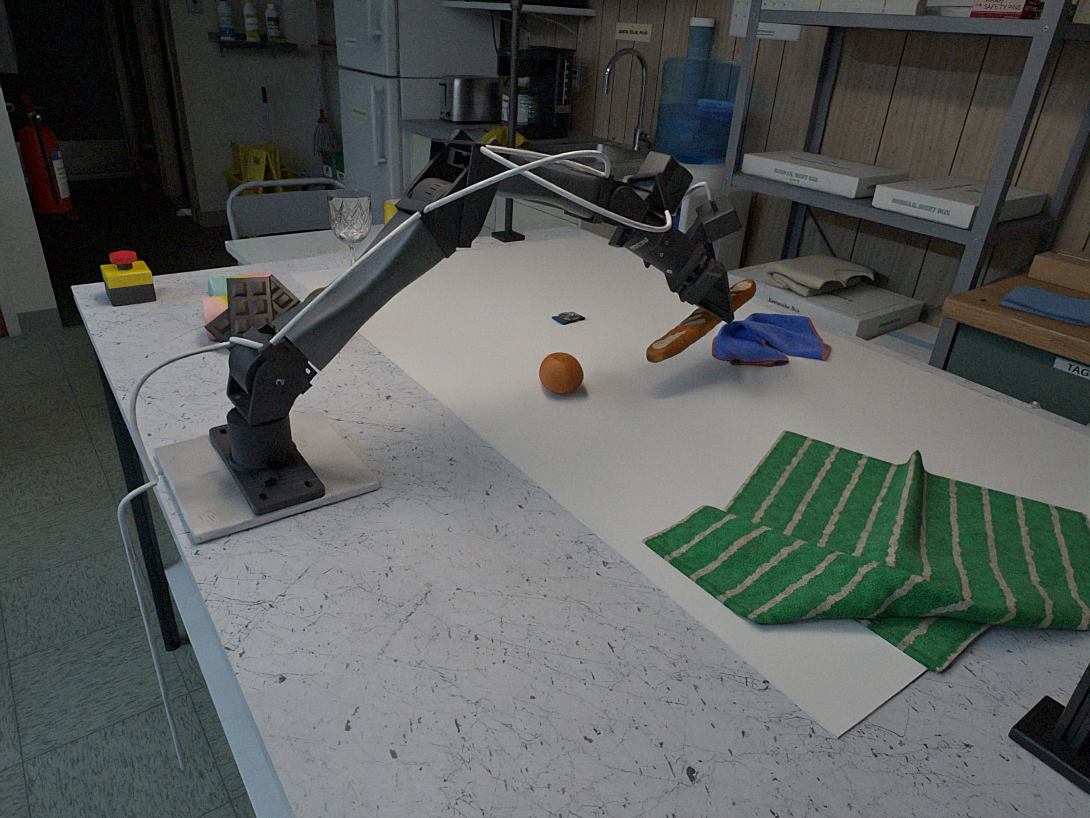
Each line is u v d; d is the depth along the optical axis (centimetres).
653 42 282.8
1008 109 193.0
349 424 95.5
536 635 64.8
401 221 82.7
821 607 67.0
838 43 223.4
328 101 504.3
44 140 316.6
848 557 71.4
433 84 336.4
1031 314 142.1
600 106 313.9
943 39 201.5
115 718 155.3
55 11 551.5
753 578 71.5
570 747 55.0
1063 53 180.8
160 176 554.1
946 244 213.3
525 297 142.0
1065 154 185.3
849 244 237.4
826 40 223.0
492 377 109.8
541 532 77.8
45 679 163.0
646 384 110.7
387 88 325.5
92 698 159.3
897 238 224.4
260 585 68.3
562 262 163.8
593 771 53.3
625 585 71.2
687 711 58.5
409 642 63.2
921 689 61.9
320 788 51.0
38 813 136.5
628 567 73.6
